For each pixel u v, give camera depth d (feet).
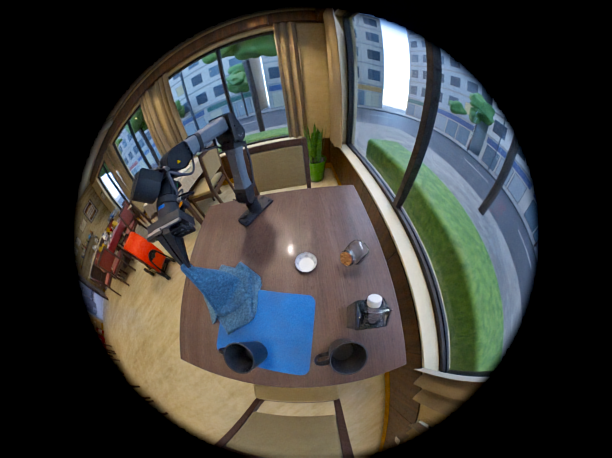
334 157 5.993
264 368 0.968
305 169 3.115
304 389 1.340
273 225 1.985
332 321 1.245
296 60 2.377
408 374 1.290
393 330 1.089
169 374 1.643
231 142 1.201
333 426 0.541
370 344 1.052
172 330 2.879
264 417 0.722
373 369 0.879
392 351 0.955
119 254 3.309
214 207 2.381
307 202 2.188
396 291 2.348
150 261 2.990
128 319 2.445
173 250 0.689
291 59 2.362
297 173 3.158
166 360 2.020
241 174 1.560
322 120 5.018
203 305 1.368
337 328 1.198
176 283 4.000
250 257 1.726
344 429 0.446
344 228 1.861
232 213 2.217
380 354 0.966
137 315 2.809
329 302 1.361
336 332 1.176
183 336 1.087
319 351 1.077
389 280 1.410
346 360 0.936
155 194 0.556
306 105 4.374
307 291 1.447
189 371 2.061
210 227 2.093
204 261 1.731
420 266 2.000
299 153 2.798
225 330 1.199
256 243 1.838
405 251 2.201
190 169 4.081
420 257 2.012
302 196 2.278
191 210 4.489
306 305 1.352
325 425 0.582
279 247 1.778
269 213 2.124
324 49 1.967
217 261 1.721
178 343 2.631
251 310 1.316
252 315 1.267
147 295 3.554
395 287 2.395
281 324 1.251
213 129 0.897
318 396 1.238
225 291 1.229
